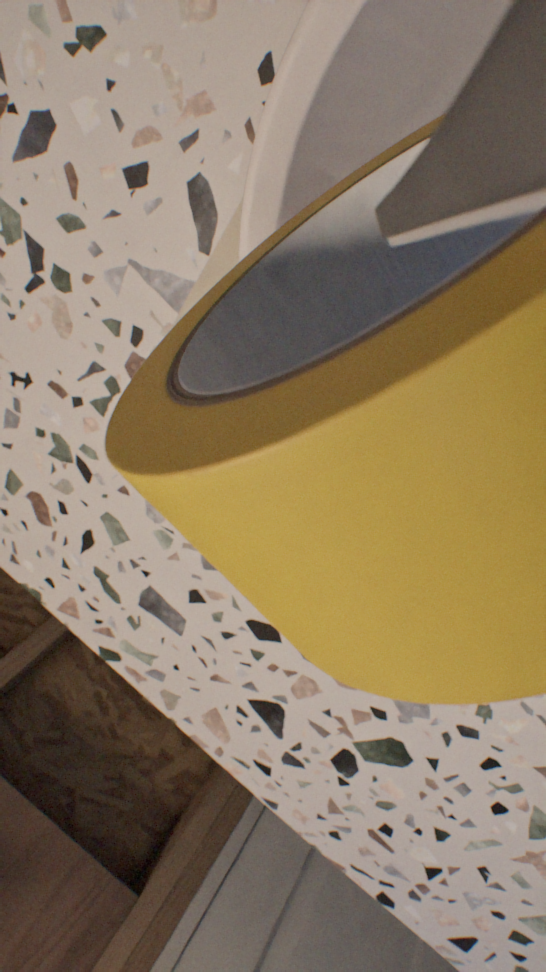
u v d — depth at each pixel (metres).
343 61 0.184
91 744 1.204
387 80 0.215
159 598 0.731
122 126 0.488
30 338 0.629
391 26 0.189
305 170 0.208
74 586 0.787
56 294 0.590
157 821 1.183
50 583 0.804
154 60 0.454
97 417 0.640
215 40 0.431
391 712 0.661
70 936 0.924
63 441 0.676
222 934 1.041
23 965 0.878
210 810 1.157
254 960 1.041
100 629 0.806
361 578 0.073
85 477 0.688
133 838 1.142
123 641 0.797
